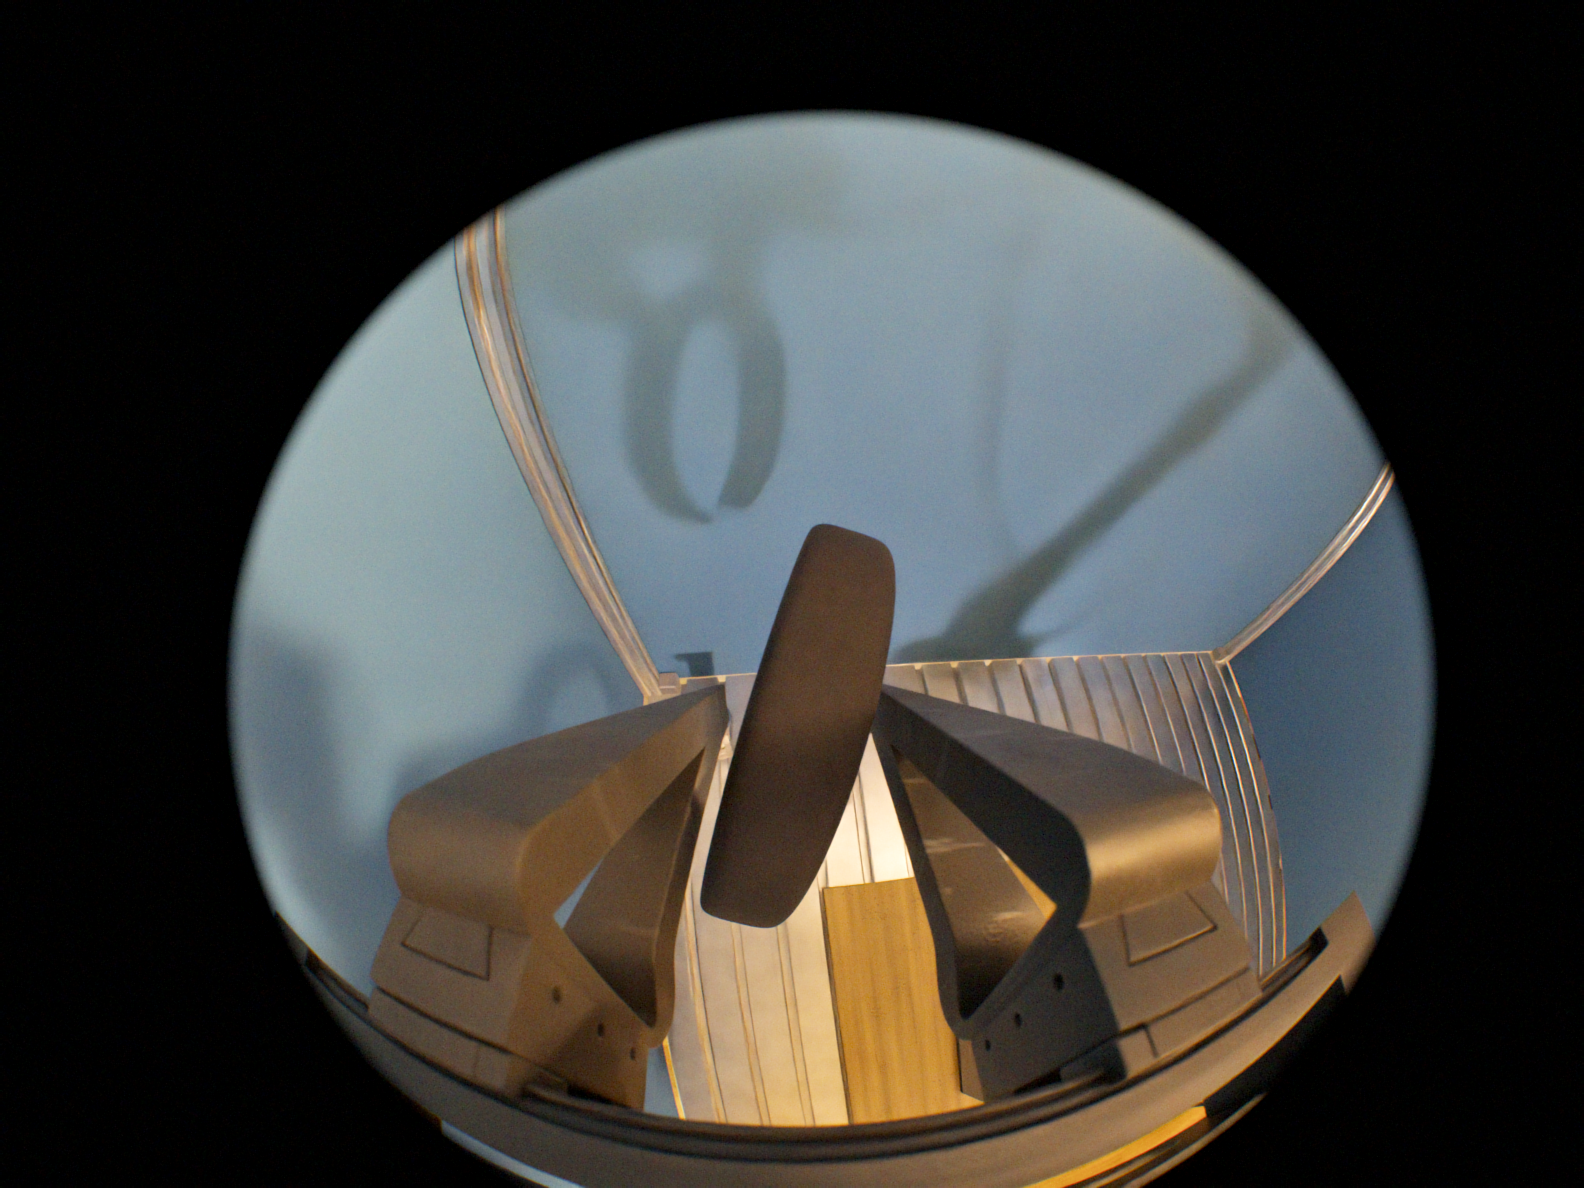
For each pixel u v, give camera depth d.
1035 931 0.064
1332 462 0.196
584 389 0.188
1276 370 0.141
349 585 0.089
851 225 0.123
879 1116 0.299
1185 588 0.419
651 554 0.323
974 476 0.285
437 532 0.140
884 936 0.391
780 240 0.129
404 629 0.124
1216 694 0.549
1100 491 0.295
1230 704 0.547
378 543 0.102
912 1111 0.302
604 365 0.177
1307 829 0.384
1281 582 0.403
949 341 0.190
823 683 0.084
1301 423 0.176
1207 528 0.324
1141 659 0.562
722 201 0.102
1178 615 0.474
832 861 0.430
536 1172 0.071
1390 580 0.210
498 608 0.201
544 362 0.163
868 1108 0.304
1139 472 0.272
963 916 0.065
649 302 0.150
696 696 0.090
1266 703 0.495
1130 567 0.384
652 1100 0.251
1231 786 0.483
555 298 0.129
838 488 0.290
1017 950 0.063
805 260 0.142
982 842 0.076
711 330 0.173
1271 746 0.482
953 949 0.062
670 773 0.070
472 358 0.126
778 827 0.084
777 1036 0.346
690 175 0.082
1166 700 0.536
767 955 0.384
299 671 0.065
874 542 0.115
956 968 0.061
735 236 0.123
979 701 0.515
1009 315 0.170
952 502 0.308
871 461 0.270
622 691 0.416
